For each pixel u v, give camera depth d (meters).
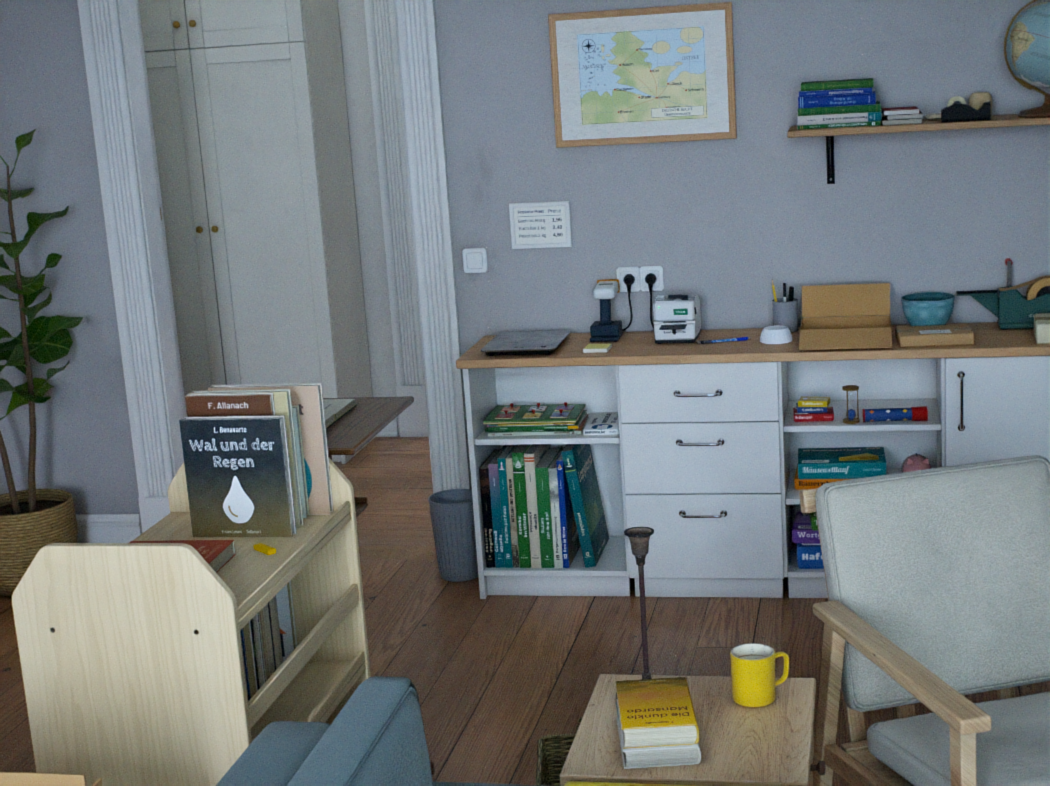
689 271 5.231
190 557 2.644
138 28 5.567
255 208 6.799
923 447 5.183
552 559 5.170
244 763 2.381
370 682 2.408
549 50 5.154
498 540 5.192
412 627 5.013
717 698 3.019
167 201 6.870
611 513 5.446
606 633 4.857
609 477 5.417
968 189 4.998
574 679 4.531
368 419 3.656
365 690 2.379
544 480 5.111
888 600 3.414
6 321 5.763
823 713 3.423
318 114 6.737
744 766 2.739
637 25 5.067
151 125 5.715
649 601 5.101
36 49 5.499
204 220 6.850
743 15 5.010
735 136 5.082
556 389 5.382
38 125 5.563
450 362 5.449
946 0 4.882
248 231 6.829
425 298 5.412
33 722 2.779
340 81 7.027
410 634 4.955
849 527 3.413
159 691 2.715
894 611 3.418
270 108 6.683
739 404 4.882
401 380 7.351
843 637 3.231
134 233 5.568
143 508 5.796
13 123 5.579
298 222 6.775
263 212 6.796
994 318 5.074
